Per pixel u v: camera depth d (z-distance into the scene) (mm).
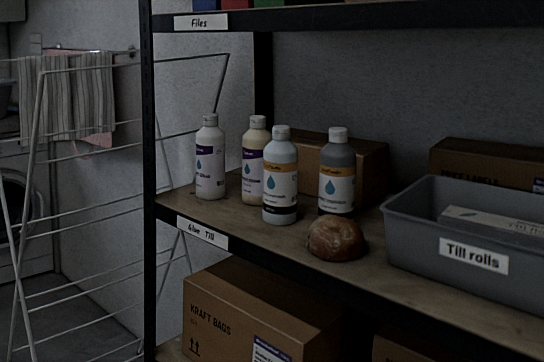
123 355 1716
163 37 1701
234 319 910
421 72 911
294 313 859
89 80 1595
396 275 620
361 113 1037
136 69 1845
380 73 996
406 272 623
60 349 1774
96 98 1603
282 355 798
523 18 444
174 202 1031
